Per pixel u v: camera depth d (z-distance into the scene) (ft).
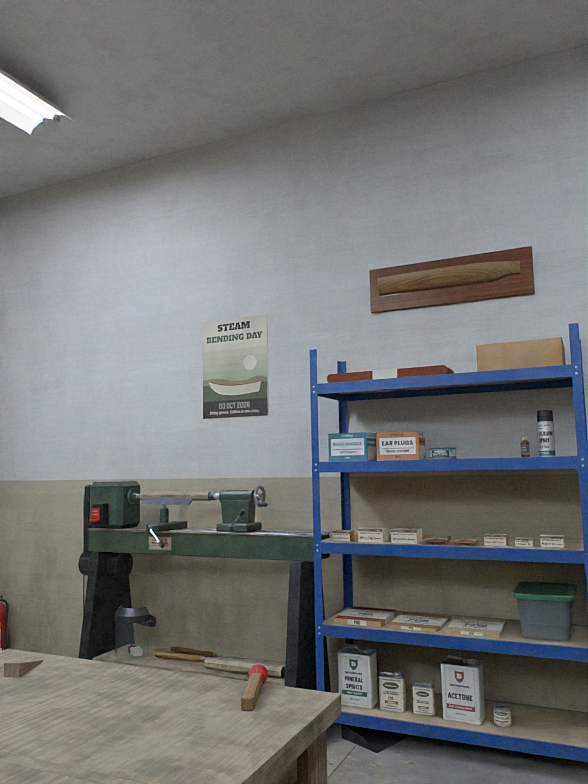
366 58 10.869
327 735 10.114
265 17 9.837
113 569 12.145
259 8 9.642
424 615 10.388
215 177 13.439
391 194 11.778
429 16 9.880
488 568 10.460
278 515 12.101
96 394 14.205
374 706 10.023
